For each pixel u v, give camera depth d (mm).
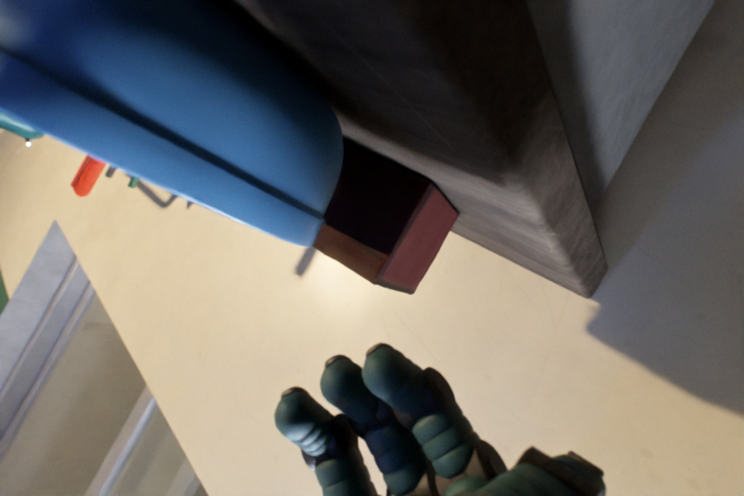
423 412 118
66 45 77
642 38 196
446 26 69
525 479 86
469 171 126
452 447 113
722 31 283
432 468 126
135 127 82
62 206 862
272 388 407
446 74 75
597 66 172
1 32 77
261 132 100
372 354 119
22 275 869
